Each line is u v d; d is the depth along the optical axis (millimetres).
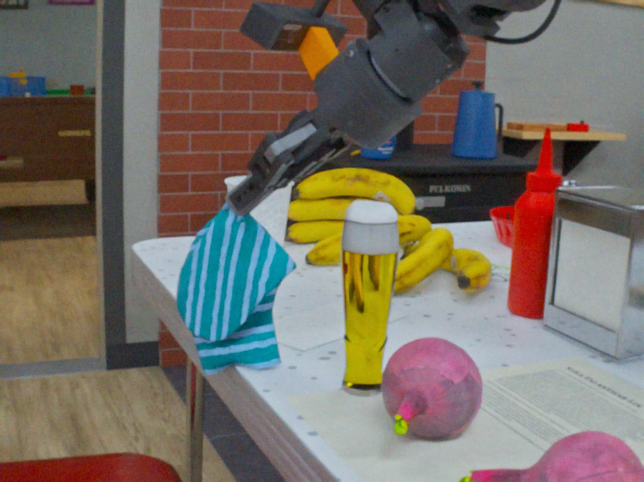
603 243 781
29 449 2117
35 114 4377
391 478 539
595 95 3307
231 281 706
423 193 2161
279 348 785
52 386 2552
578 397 682
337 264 1119
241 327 727
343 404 659
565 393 690
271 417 645
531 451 581
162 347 2751
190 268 732
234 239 703
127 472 1059
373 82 599
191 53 2601
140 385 2608
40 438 2187
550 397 681
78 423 2300
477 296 985
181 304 742
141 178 2646
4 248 4348
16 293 3535
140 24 2548
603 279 782
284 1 2687
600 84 3307
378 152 2178
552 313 848
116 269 2665
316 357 765
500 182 2251
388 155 2193
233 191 695
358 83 603
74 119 4468
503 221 1245
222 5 2609
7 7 7234
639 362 768
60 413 2358
